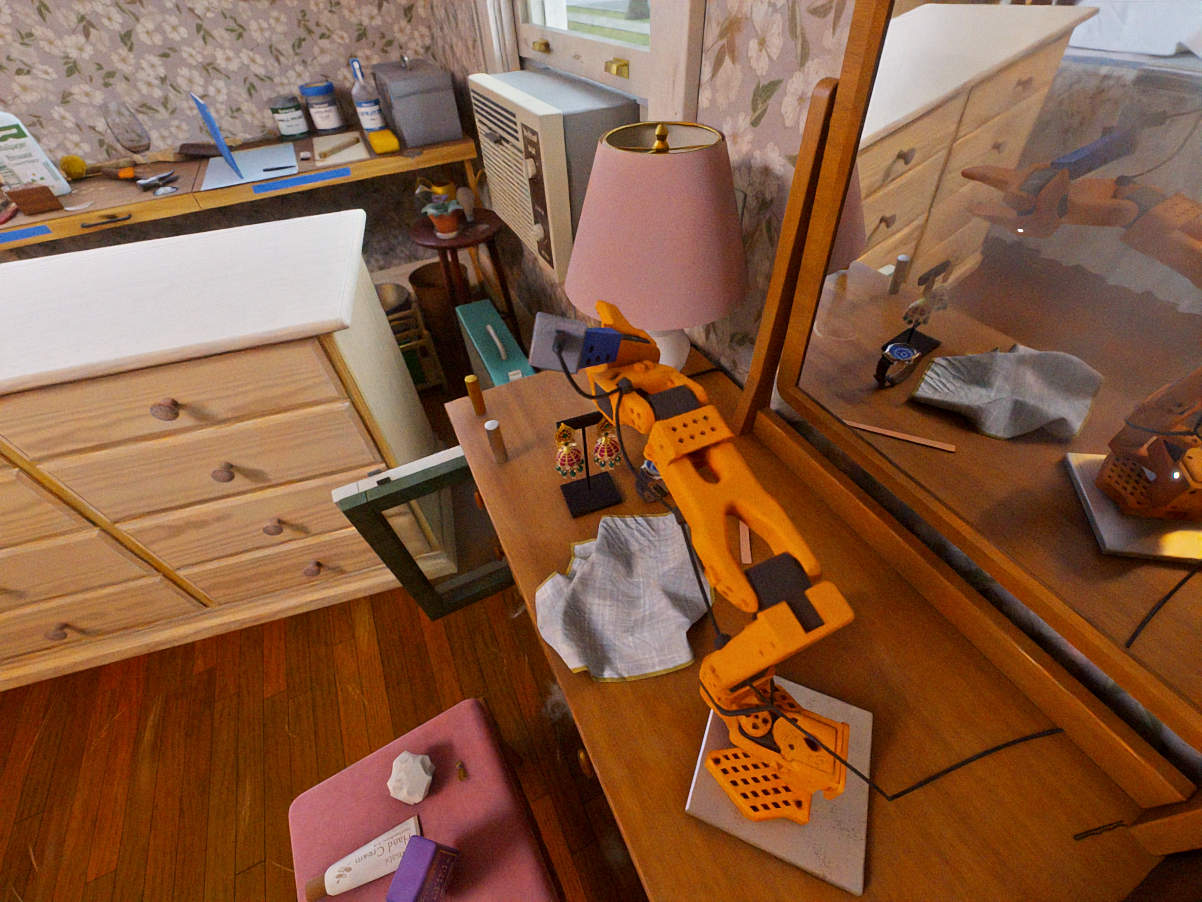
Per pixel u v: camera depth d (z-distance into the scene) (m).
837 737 0.380
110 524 1.001
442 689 1.200
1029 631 0.530
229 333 0.797
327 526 1.165
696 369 0.844
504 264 2.156
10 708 1.206
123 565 1.073
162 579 1.139
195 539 1.079
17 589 1.037
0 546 0.955
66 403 0.800
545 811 1.021
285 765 1.098
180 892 0.950
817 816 0.401
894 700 0.470
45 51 1.522
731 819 0.402
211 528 1.070
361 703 1.185
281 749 1.121
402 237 2.349
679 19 0.657
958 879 0.379
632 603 0.549
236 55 1.719
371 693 1.200
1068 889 0.371
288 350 0.844
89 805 1.057
